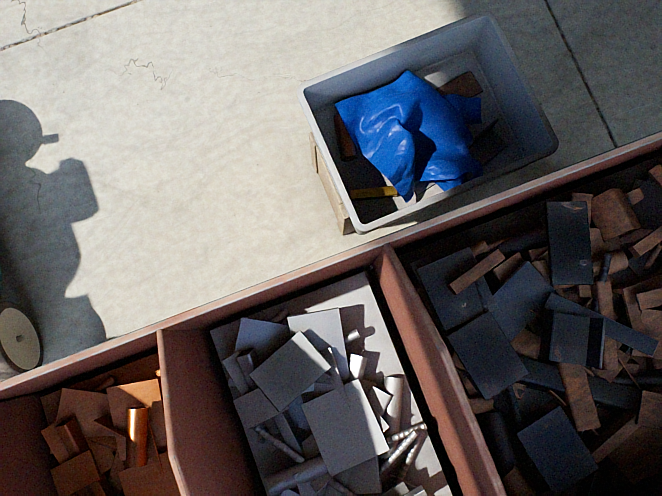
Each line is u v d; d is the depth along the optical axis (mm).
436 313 801
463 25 984
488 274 869
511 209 980
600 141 1273
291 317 859
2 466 794
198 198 1260
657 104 1286
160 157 1275
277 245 1243
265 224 1250
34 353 1169
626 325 820
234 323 920
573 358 776
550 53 1306
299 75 1302
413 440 880
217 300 706
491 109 1079
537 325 815
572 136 1276
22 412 889
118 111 1292
